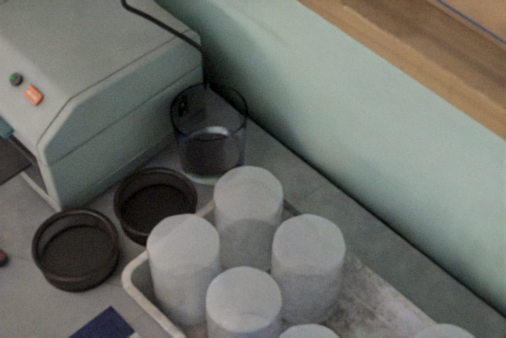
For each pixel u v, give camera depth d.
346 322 0.916
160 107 1.000
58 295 0.943
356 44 0.862
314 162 1.065
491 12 0.404
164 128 1.032
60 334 0.915
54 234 0.984
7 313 0.930
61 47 0.944
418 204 0.945
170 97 1.002
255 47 1.011
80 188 0.982
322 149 1.032
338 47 0.887
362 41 0.438
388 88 0.864
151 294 0.939
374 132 0.928
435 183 0.899
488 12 0.406
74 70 0.922
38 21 0.970
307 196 1.022
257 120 1.112
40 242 0.960
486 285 0.937
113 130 0.961
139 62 0.933
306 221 0.952
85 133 0.929
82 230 0.989
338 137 0.989
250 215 1.001
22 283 0.953
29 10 0.982
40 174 0.957
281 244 0.977
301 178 1.038
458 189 0.875
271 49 0.987
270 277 0.951
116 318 0.921
